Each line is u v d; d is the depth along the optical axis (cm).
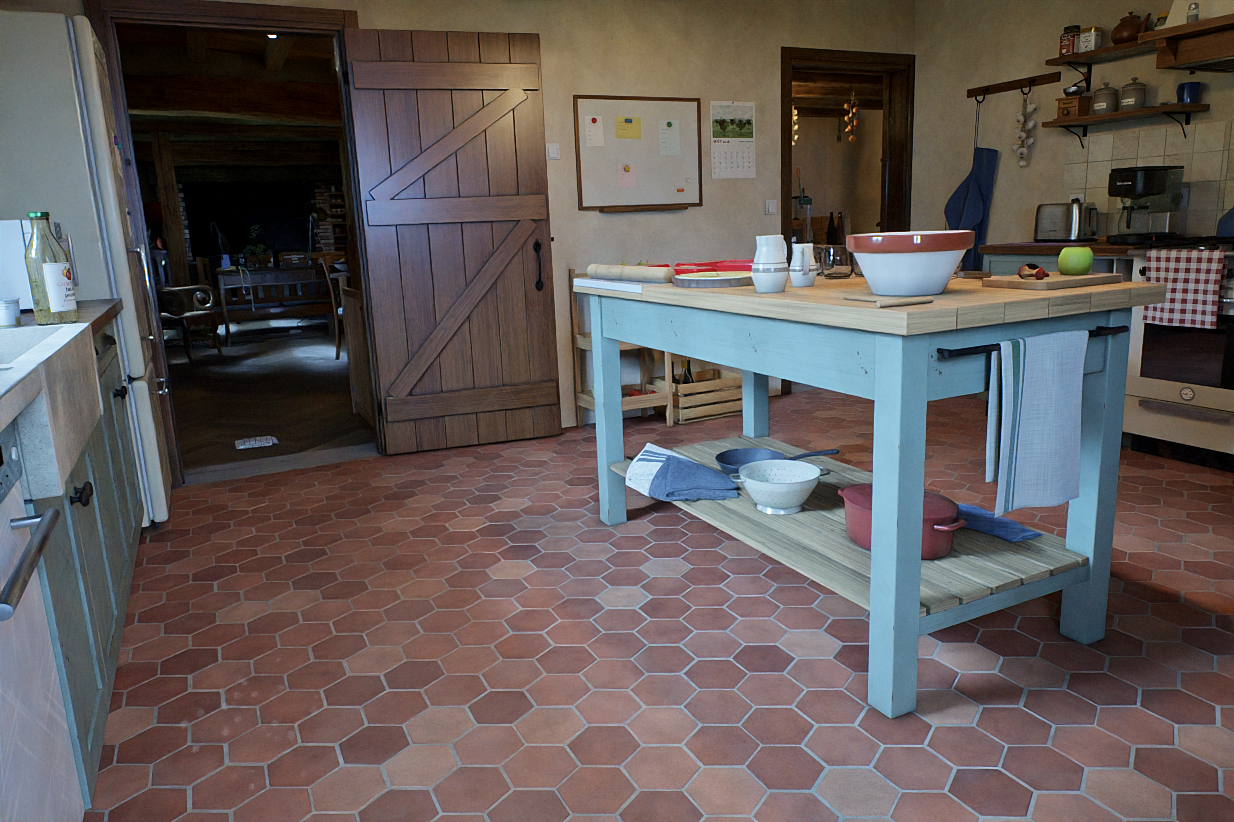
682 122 463.8
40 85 282.3
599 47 436.8
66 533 168.7
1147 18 386.2
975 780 164.4
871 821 154.5
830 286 224.1
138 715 199.5
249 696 205.6
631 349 474.9
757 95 483.2
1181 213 396.8
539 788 167.7
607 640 225.6
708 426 453.5
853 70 525.5
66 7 336.4
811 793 162.8
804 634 224.4
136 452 313.5
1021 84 461.7
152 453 315.8
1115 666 202.6
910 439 173.3
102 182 294.7
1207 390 337.5
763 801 161.2
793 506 246.2
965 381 179.0
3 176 282.1
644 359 474.4
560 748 180.0
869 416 460.5
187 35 622.3
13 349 197.0
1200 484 328.7
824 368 191.5
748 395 332.5
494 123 405.6
